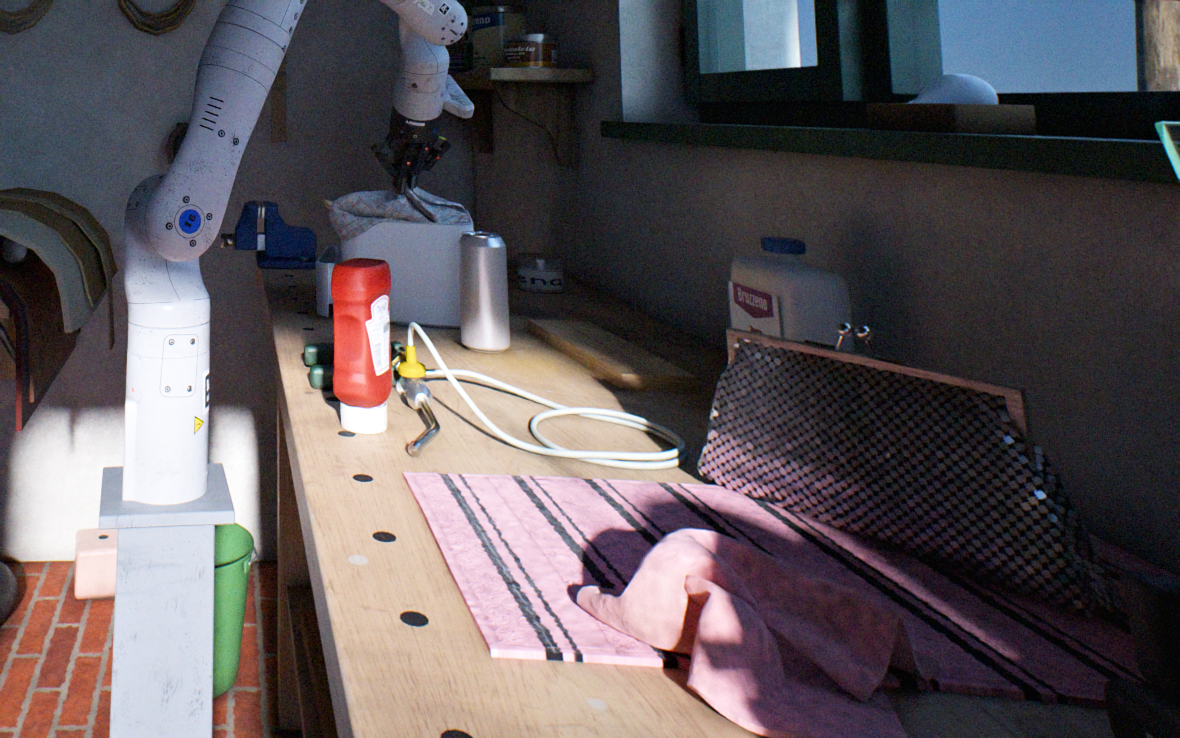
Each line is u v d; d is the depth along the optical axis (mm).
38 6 2902
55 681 2263
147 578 1052
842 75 1381
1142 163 832
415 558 773
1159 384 863
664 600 653
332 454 984
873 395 860
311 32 2953
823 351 895
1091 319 915
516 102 2074
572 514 855
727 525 856
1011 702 655
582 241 2040
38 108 2930
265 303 1786
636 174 1779
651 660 651
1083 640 730
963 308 1048
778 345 921
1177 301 846
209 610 1055
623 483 932
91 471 2829
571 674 636
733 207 1459
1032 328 972
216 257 2886
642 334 1567
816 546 831
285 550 2136
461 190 2906
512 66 2017
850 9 1390
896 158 1085
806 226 1290
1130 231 879
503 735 575
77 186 2907
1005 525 789
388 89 2936
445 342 1459
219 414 2843
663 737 585
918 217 1102
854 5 1390
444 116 2928
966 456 812
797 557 808
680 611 654
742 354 938
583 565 765
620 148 1847
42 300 2306
